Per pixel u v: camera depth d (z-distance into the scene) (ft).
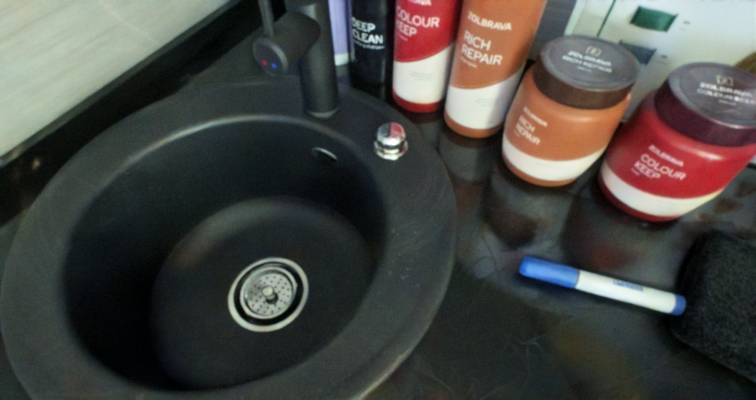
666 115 1.100
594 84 1.102
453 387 1.048
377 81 1.776
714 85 1.085
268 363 1.673
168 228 1.867
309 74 1.494
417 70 1.511
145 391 1.057
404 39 1.445
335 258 1.955
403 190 1.424
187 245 1.964
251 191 2.051
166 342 1.698
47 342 1.138
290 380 1.059
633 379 1.047
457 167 1.496
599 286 1.136
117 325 1.484
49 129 1.541
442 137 1.591
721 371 1.052
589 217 1.348
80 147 1.619
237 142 1.791
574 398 1.024
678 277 1.211
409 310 1.160
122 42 1.701
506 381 1.053
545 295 1.190
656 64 1.401
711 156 1.062
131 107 1.758
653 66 1.411
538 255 1.269
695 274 1.179
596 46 1.207
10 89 1.419
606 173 1.351
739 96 1.056
